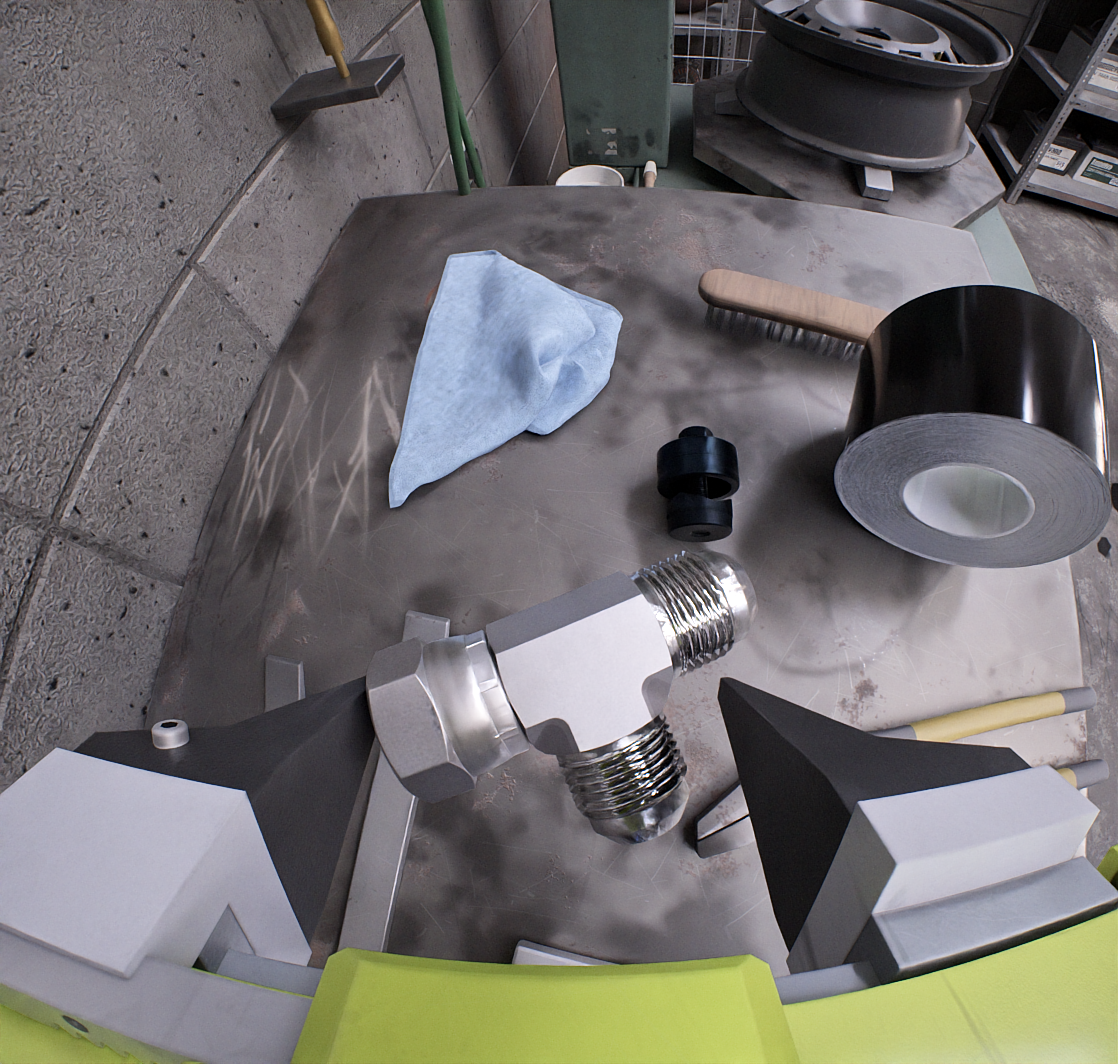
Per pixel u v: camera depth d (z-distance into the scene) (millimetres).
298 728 82
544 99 1062
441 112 594
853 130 580
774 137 699
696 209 386
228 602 303
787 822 77
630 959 206
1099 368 162
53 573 223
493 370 327
